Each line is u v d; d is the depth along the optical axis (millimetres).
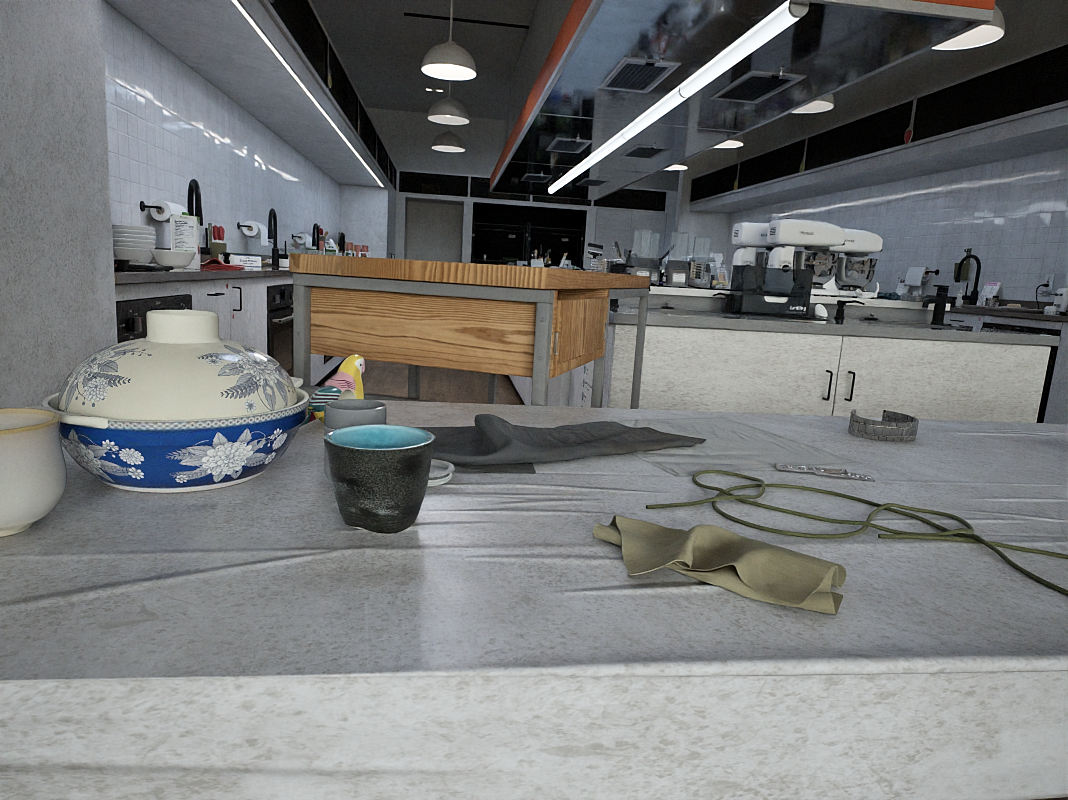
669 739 395
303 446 807
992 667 410
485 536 567
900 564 561
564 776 389
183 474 603
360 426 599
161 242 3779
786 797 411
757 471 818
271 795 371
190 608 425
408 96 10838
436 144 8172
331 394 898
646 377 2314
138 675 353
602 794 393
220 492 634
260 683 361
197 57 3886
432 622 425
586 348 1406
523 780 387
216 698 357
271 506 607
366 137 7239
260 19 3219
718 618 452
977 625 464
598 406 1611
